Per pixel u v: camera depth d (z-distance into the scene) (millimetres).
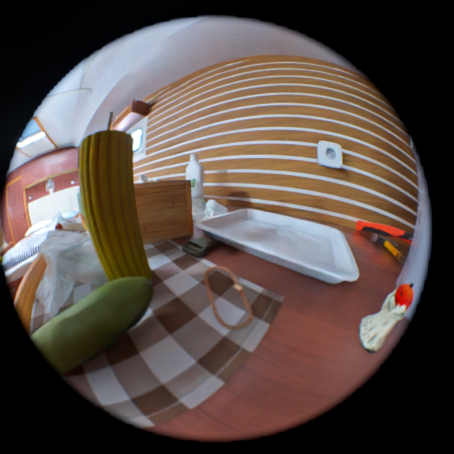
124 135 60
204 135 485
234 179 486
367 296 59
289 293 99
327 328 54
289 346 52
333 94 130
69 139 722
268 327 69
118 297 50
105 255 74
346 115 149
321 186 318
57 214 769
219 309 89
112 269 80
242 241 154
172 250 177
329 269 89
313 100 198
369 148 147
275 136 343
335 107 161
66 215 1065
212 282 119
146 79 325
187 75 366
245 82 286
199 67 300
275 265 144
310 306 80
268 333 66
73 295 66
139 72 234
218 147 473
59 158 742
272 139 354
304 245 183
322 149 249
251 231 245
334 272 83
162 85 437
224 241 194
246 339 63
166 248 182
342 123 180
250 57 184
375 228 178
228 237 167
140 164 765
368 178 194
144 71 241
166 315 80
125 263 85
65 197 1160
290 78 187
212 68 297
